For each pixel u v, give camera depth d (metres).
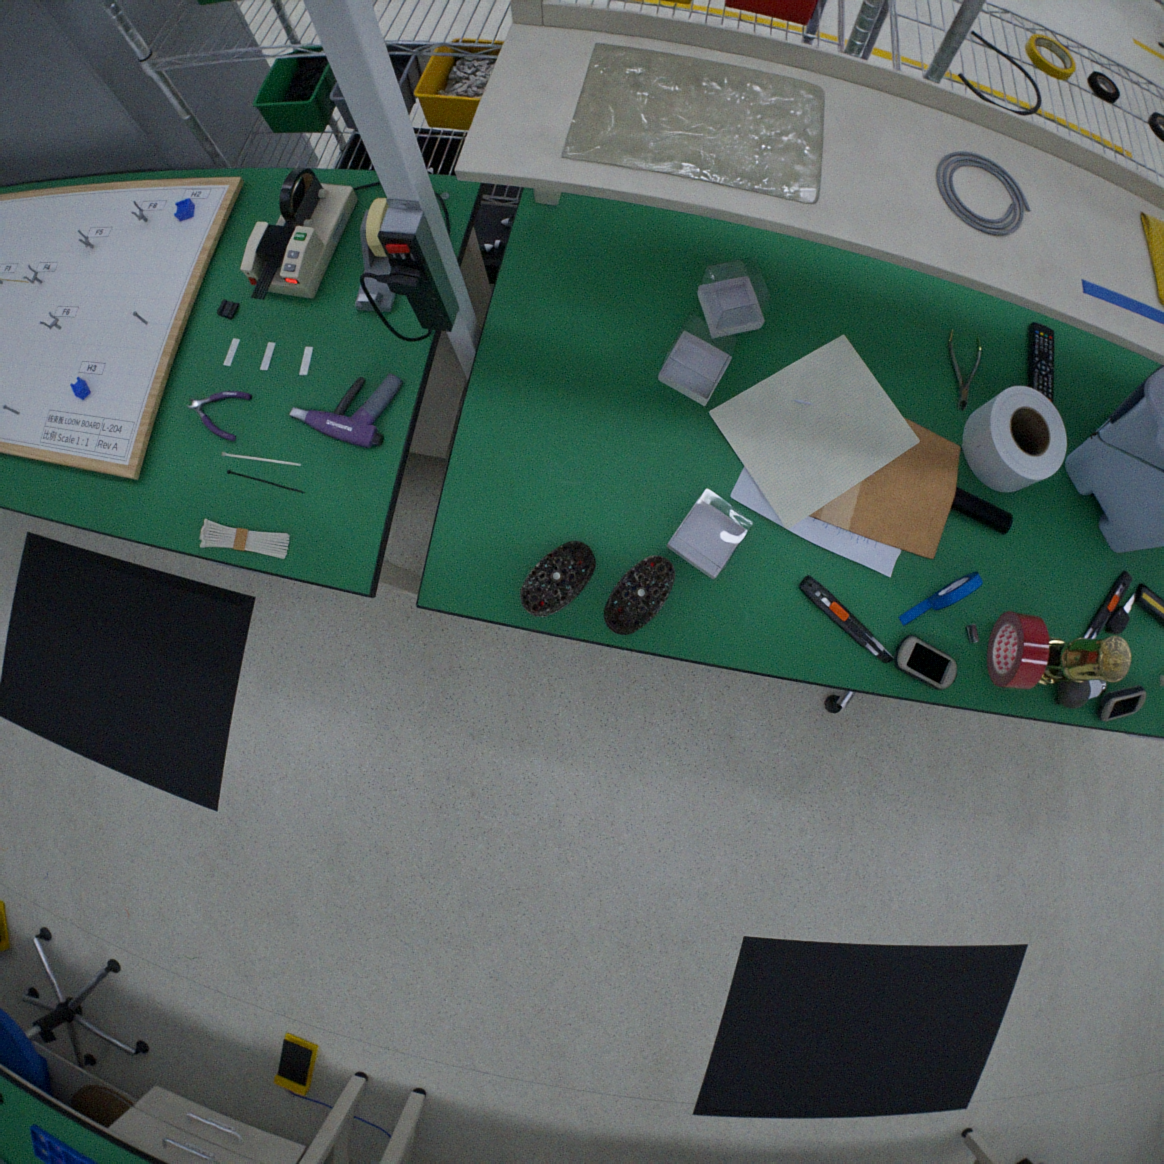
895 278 1.193
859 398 1.162
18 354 1.169
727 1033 1.734
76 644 1.870
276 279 1.150
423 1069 1.732
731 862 1.801
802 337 1.179
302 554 1.145
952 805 1.808
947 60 0.754
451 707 1.855
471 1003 1.759
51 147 1.196
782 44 0.722
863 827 1.806
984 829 1.797
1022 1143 1.647
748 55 0.757
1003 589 1.127
